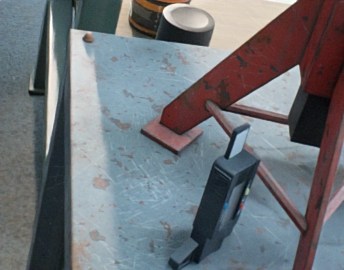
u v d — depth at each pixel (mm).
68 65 702
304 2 533
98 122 636
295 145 666
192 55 747
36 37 1668
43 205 818
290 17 543
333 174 494
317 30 524
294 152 658
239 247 555
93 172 587
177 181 598
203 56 749
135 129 638
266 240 567
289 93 729
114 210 559
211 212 509
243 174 495
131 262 523
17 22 1699
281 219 588
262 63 569
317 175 516
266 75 570
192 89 612
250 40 567
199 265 534
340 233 589
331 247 575
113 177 587
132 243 537
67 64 713
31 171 1336
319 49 510
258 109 610
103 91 671
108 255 524
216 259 542
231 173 489
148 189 584
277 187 540
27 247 1200
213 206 506
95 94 665
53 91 1157
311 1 530
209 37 964
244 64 577
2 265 1163
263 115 609
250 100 706
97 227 542
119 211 559
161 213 567
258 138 663
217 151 637
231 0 1463
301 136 554
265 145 657
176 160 618
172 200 580
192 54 748
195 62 738
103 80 684
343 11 494
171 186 592
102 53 717
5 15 1712
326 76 520
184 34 945
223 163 493
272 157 646
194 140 639
